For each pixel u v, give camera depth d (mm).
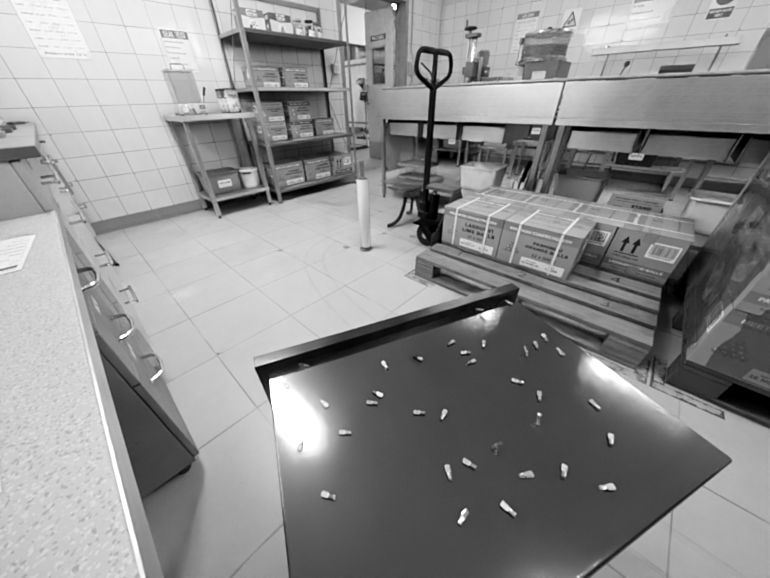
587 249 1621
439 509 320
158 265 2033
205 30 2536
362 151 6358
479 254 1795
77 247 826
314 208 3042
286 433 398
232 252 2186
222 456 923
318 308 1575
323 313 1537
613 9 3245
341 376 478
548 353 512
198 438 974
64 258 495
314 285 1772
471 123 2497
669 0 2951
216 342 1366
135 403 671
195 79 2619
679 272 1822
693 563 686
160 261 2084
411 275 1848
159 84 2456
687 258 1976
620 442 378
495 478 345
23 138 863
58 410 245
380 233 2439
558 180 2246
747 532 732
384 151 3038
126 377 637
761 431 952
